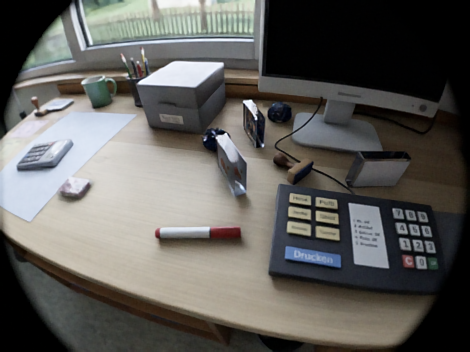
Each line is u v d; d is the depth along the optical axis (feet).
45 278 3.658
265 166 1.468
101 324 3.145
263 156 1.549
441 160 1.466
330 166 1.447
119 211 1.220
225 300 0.863
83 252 1.026
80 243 1.065
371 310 0.792
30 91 2.996
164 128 1.872
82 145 1.744
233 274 0.943
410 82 1.233
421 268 0.818
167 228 1.066
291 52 1.357
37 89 2.936
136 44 2.284
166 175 1.433
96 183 1.399
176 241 1.072
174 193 1.311
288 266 0.898
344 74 1.349
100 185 1.383
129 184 1.382
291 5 1.161
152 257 1.010
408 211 0.999
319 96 1.515
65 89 2.717
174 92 1.578
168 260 0.998
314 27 1.210
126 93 2.564
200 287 0.905
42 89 2.917
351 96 1.439
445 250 0.924
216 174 1.425
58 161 1.568
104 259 1.001
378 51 1.183
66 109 2.361
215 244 1.054
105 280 0.924
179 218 1.174
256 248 1.031
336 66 1.331
